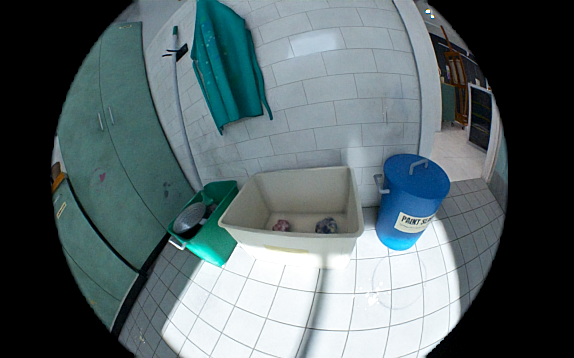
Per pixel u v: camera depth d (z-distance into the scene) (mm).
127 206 528
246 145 692
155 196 750
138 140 615
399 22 145
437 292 153
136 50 342
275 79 474
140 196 634
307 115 528
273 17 303
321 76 421
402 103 358
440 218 386
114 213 424
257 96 509
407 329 121
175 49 391
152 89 621
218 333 289
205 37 311
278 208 817
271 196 781
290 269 528
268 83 490
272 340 267
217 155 788
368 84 377
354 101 436
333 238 317
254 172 777
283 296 427
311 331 277
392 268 363
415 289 235
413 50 196
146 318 244
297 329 295
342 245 348
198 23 286
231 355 200
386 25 188
